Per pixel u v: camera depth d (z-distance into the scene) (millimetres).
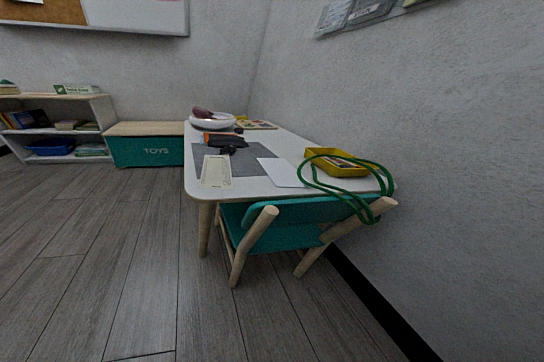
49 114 1268
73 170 1182
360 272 524
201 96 1322
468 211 320
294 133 824
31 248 638
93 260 604
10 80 1109
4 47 999
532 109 258
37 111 1127
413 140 394
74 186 1009
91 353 400
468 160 318
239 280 560
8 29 951
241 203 586
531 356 265
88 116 1311
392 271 443
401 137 416
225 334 439
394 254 437
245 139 690
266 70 1085
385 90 446
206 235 509
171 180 1108
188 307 488
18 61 1049
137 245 665
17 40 985
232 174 419
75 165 1250
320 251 469
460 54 324
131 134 1036
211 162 476
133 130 1108
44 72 1102
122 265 592
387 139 445
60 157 1248
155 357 398
